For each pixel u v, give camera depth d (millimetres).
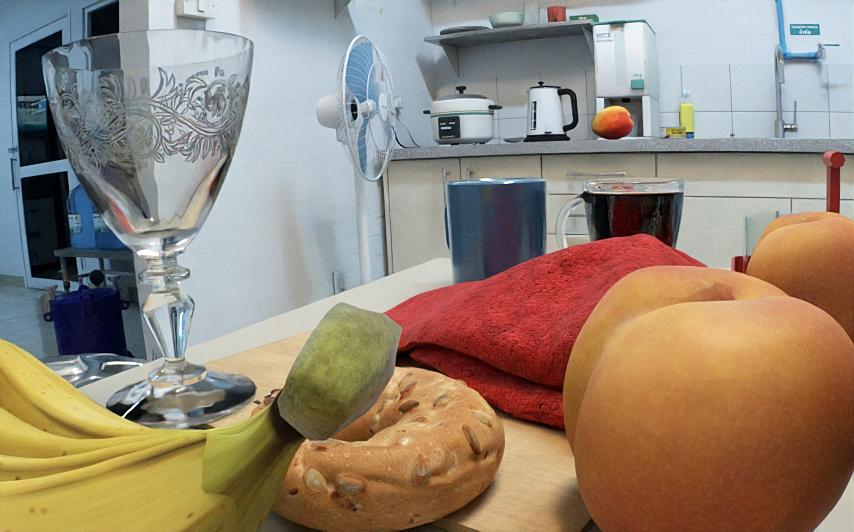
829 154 405
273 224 1937
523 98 2698
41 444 149
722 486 117
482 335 267
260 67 1840
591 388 145
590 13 2497
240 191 1800
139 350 2971
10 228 4920
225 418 263
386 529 170
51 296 2336
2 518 119
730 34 2253
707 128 2366
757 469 115
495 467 191
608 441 132
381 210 2502
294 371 111
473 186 466
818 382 116
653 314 145
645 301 161
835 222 280
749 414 116
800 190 1769
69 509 123
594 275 263
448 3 2775
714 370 122
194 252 1651
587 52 2537
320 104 1759
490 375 268
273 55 1888
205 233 1684
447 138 2396
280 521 189
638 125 2312
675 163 1942
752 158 1824
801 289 275
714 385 120
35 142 4528
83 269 4416
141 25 1460
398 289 541
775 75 2138
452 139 2411
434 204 2364
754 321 128
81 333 2305
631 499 129
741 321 129
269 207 1917
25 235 4798
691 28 2321
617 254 267
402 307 399
